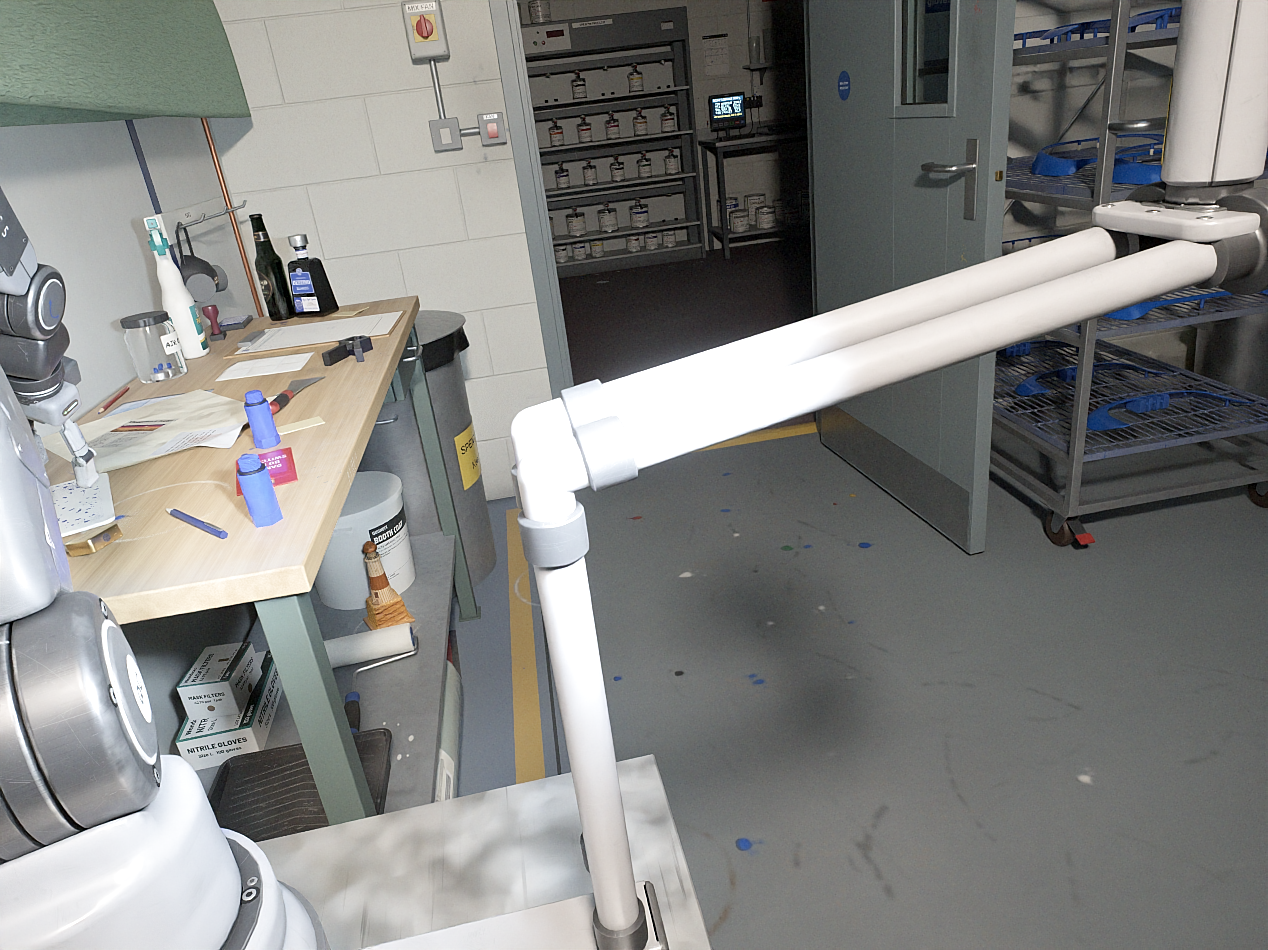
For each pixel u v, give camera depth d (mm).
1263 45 294
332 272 2684
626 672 2042
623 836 346
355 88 2501
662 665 2051
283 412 1269
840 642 2055
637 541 2645
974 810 1549
